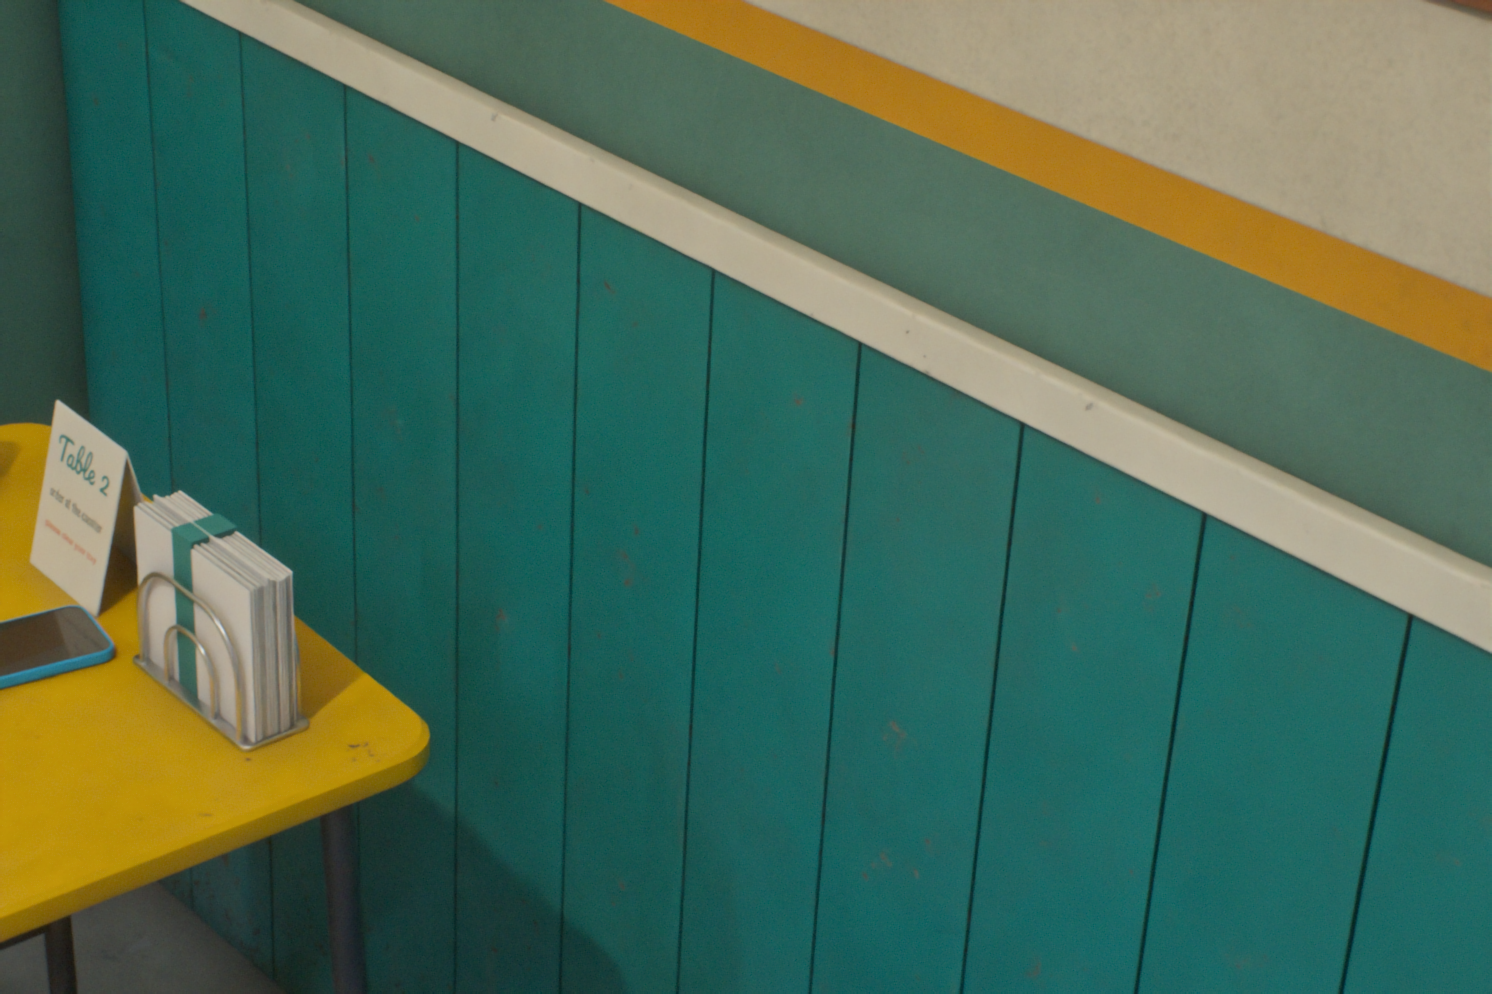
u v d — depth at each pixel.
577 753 2.278
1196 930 1.792
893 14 1.774
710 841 2.171
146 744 1.896
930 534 1.873
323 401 2.417
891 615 1.928
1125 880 1.828
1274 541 1.635
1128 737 1.787
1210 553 1.687
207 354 2.546
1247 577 1.670
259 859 2.762
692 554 2.081
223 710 1.918
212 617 1.874
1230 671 1.703
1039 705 1.841
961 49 1.738
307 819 1.865
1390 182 1.526
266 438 2.510
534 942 2.414
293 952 2.764
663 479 2.081
